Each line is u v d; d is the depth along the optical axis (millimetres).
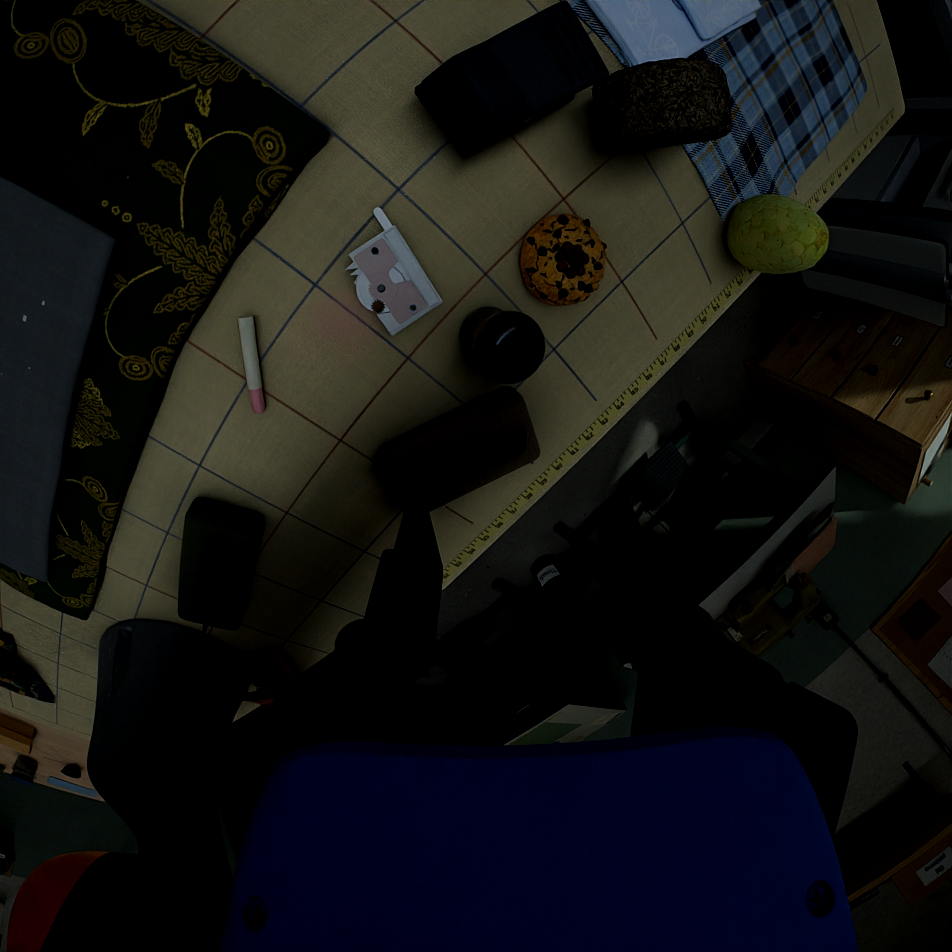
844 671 1034
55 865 153
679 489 1919
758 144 260
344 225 241
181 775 295
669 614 77
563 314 334
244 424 305
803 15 157
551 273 292
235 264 231
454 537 453
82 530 281
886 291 749
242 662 463
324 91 176
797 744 54
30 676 367
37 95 86
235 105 155
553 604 1813
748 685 64
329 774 51
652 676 83
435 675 2259
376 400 332
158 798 257
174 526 333
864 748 841
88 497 268
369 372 316
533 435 357
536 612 2155
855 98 222
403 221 252
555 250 280
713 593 1084
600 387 392
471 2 154
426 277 277
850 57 185
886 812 663
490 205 261
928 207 464
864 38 164
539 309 325
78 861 170
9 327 158
